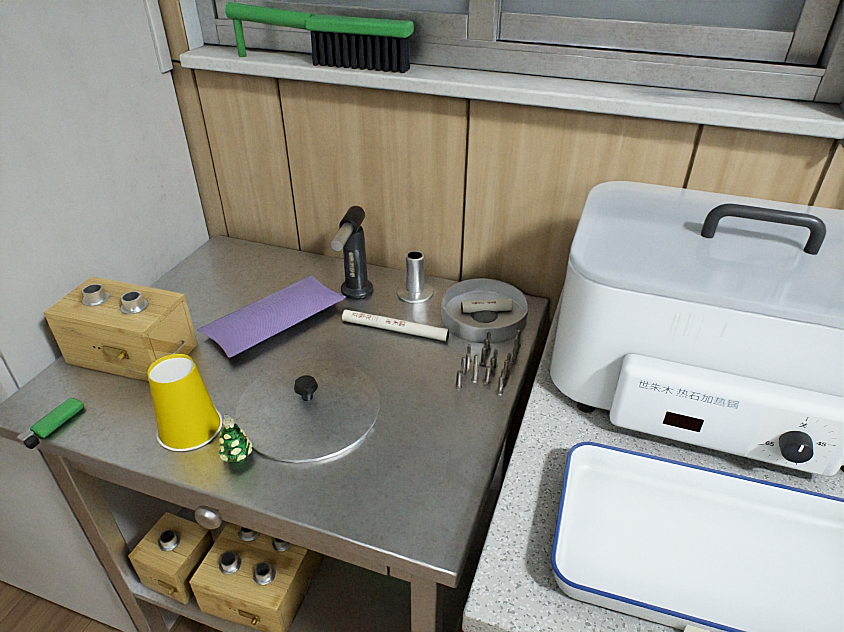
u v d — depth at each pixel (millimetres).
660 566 548
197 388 703
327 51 865
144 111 945
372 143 935
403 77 835
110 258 941
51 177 816
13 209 774
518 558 557
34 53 758
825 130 701
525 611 518
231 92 968
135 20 894
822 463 598
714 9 765
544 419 695
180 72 979
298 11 903
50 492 958
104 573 1079
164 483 694
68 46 800
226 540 1003
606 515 590
